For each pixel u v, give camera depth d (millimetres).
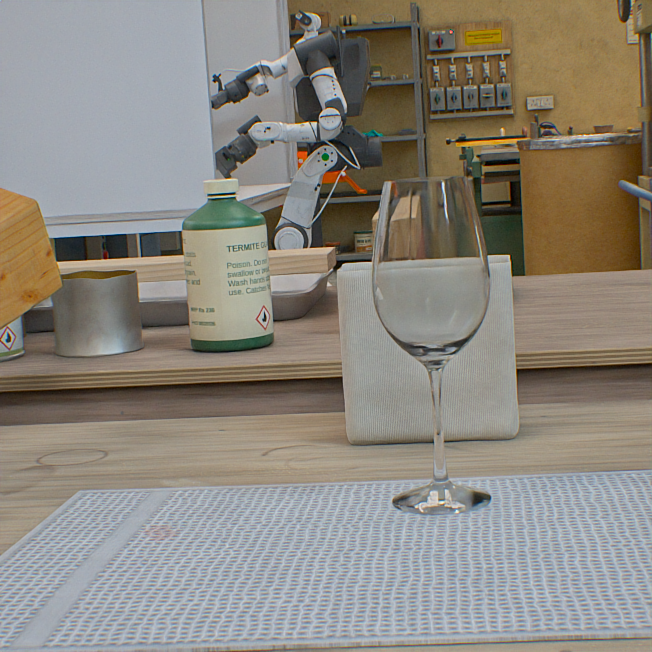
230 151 5155
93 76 4755
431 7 10127
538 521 957
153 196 4787
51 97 4786
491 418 1211
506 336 1200
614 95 10079
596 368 1481
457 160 10264
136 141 4768
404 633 764
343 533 958
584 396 1487
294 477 1133
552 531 932
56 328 1655
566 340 1529
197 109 4724
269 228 10484
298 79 5378
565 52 10072
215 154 5220
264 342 1612
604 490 1023
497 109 10161
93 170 4803
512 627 762
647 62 5707
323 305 1961
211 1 6356
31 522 1049
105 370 1529
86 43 4742
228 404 1529
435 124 10244
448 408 1215
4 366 1602
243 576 880
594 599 798
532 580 837
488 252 7096
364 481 1106
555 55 10083
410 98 10236
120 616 821
